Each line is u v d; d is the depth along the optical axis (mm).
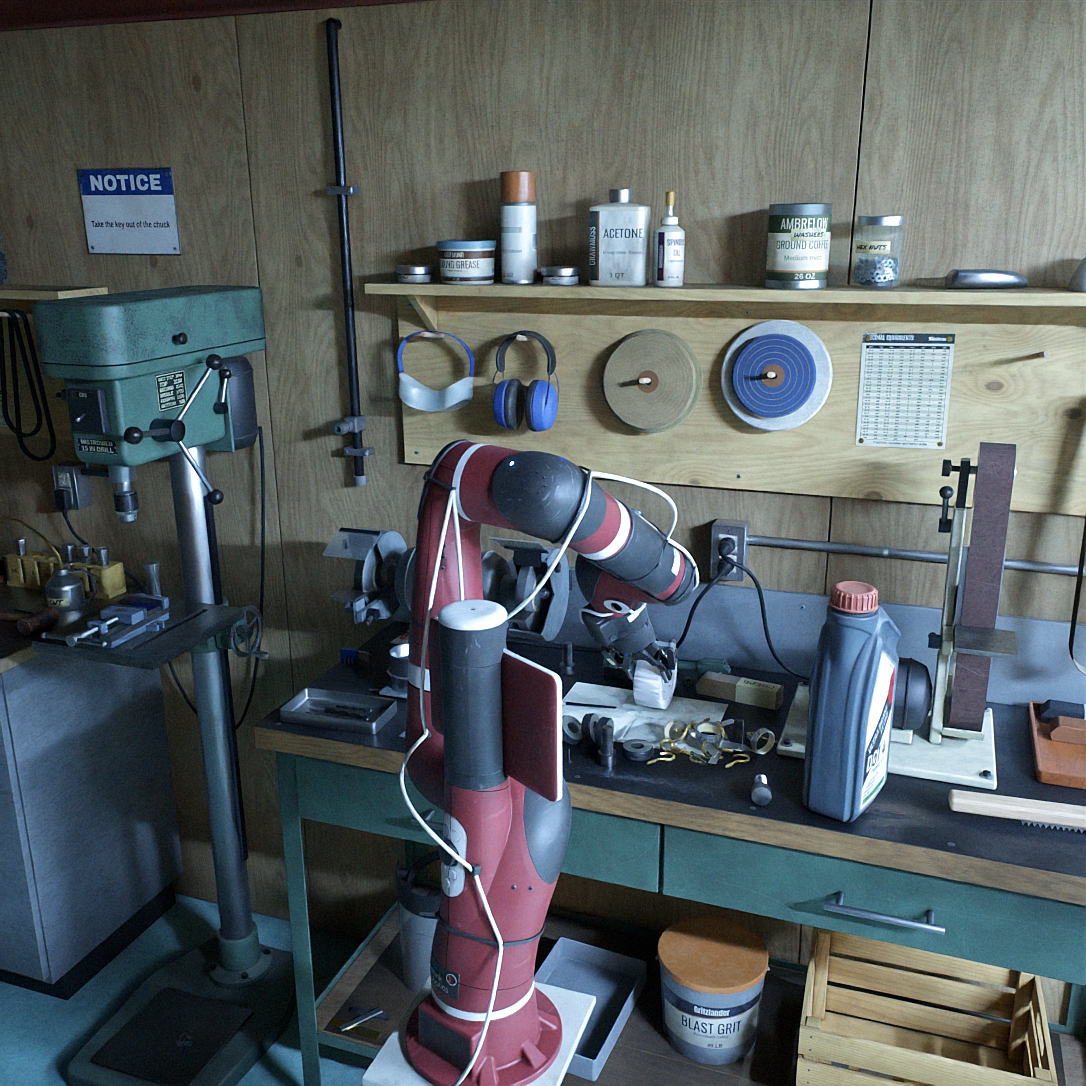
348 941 2764
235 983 2536
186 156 2294
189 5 2255
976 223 1806
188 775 2806
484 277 2019
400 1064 1410
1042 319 1793
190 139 2279
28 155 2434
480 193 2090
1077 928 1538
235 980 2541
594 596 1750
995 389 1848
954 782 1727
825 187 1872
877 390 1914
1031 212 1774
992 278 1734
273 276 2302
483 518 1391
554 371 2073
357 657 2194
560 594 2064
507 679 1275
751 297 1819
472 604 1290
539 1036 1440
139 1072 2293
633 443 2102
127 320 1906
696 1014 2030
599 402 2103
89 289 2407
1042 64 1713
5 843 2387
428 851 2598
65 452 2642
